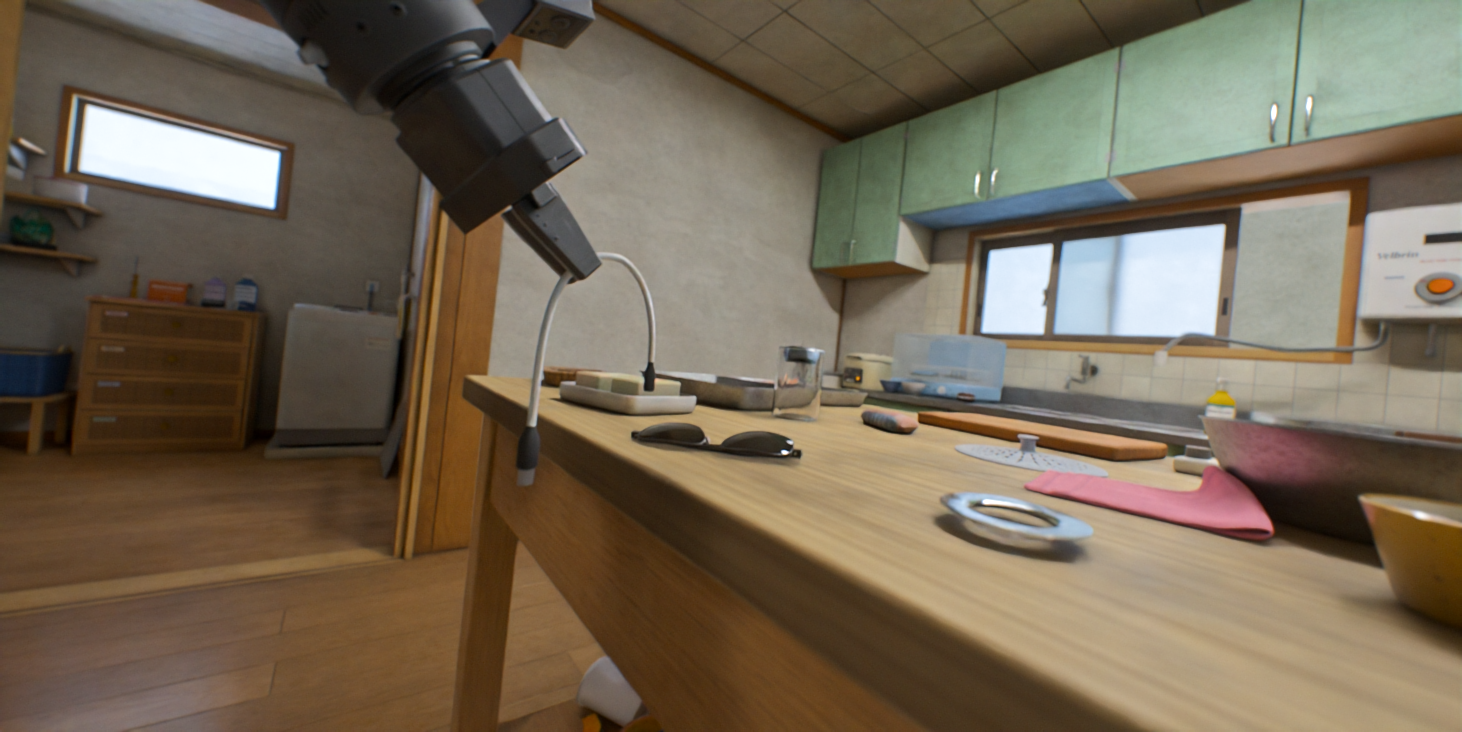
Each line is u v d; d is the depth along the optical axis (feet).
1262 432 1.171
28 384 9.006
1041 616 0.582
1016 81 8.646
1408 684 0.515
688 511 0.954
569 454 1.466
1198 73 6.045
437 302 6.583
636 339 8.539
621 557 1.451
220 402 10.327
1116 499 1.207
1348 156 5.523
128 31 10.032
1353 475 1.048
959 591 0.628
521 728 2.958
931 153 8.819
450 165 0.954
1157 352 6.264
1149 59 6.441
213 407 10.273
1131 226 7.534
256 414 11.692
